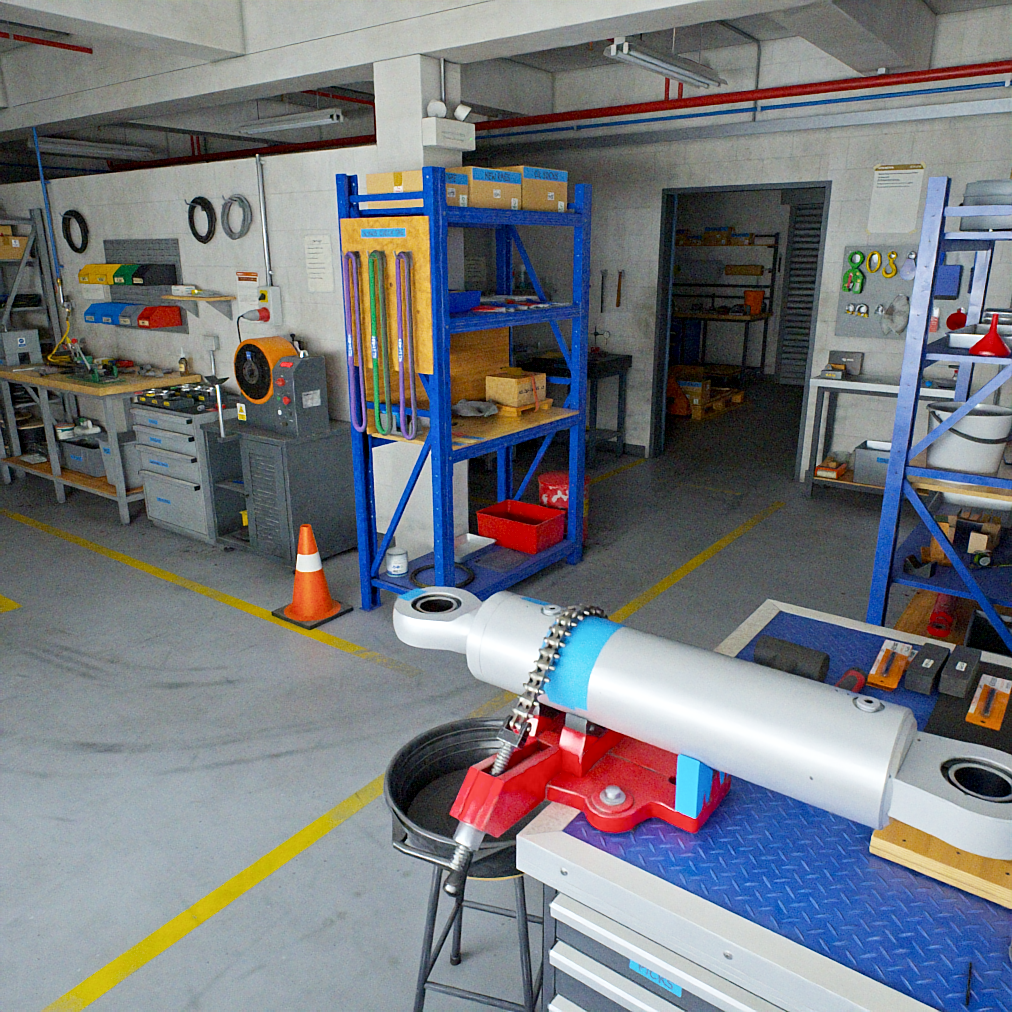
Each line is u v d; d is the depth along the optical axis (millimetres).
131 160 9570
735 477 6355
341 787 2708
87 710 3168
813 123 5500
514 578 4137
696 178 6132
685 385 8519
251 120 7619
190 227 5155
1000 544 3279
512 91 6239
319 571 3913
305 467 4354
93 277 5639
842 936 992
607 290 6798
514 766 1224
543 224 3799
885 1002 902
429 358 3385
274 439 4247
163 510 5123
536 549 4361
